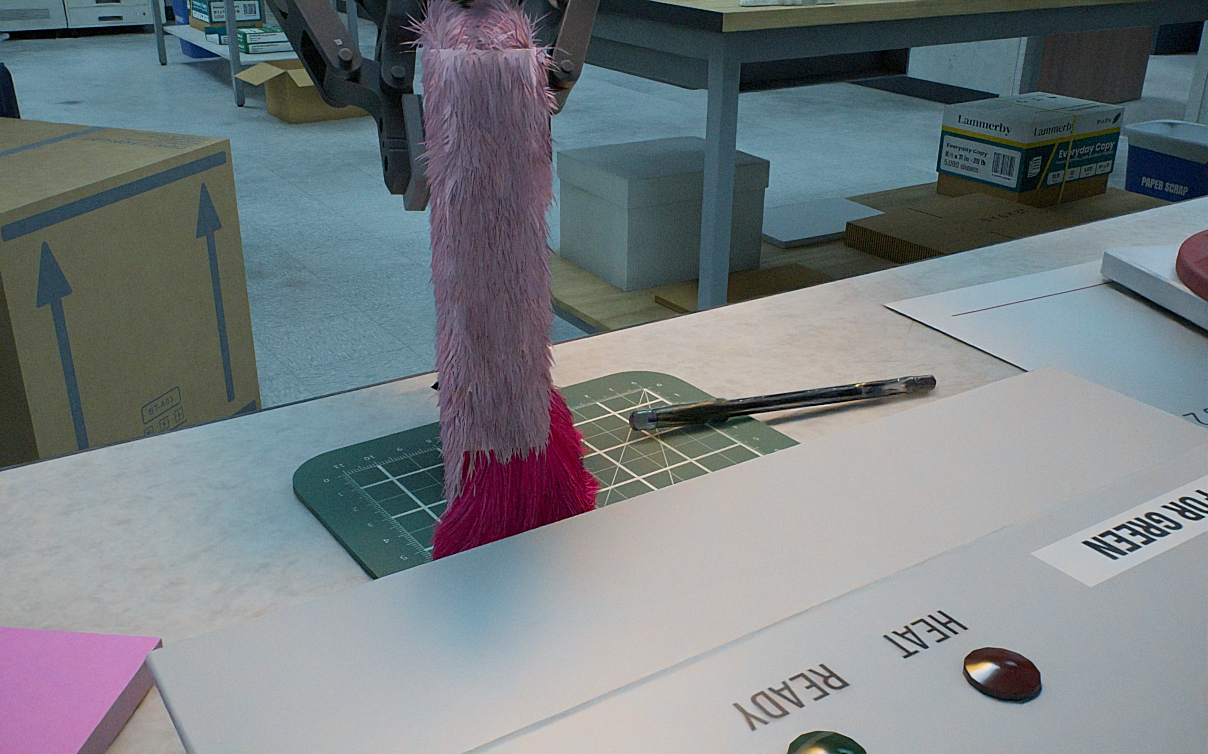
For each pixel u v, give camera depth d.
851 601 0.184
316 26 0.412
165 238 2.173
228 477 0.435
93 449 0.455
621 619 0.275
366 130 5.303
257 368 2.789
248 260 3.544
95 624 0.350
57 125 2.402
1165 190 3.671
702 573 0.294
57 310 1.940
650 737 0.155
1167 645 0.175
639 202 2.596
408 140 0.412
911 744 0.154
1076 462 0.353
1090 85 6.046
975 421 0.378
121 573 0.375
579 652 0.264
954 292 0.636
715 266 2.115
